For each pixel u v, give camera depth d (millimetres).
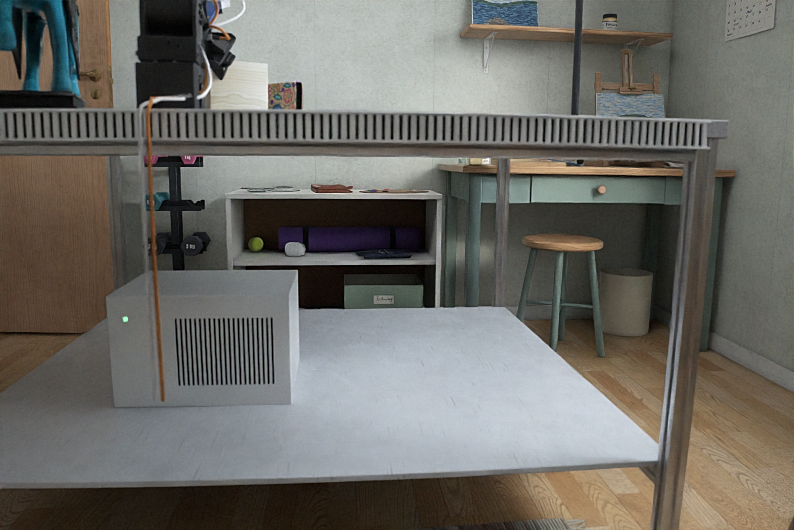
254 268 2822
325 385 1469
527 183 2334
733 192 2400
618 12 2804
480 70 2790
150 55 883
